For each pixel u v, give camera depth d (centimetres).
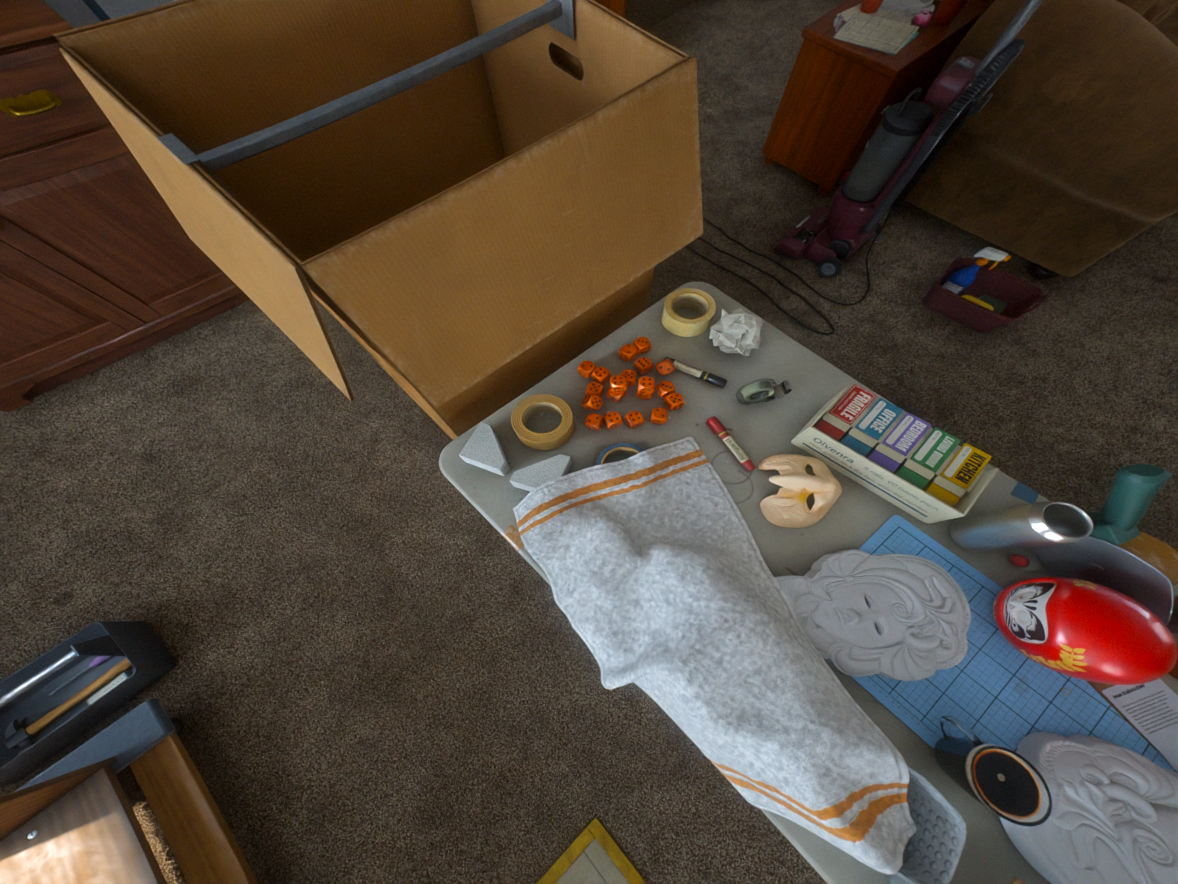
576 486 79.8
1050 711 69.2
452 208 54.6
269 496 159.2
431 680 135.9
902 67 168.1
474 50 68.4
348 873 119.6
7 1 120.9
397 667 137.4
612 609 73.5
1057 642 62.8
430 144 99.5
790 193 218.8
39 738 131.9
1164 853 59.8
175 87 71.2
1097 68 142.9
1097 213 167.7
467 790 125.6
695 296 96.4
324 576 148.8
